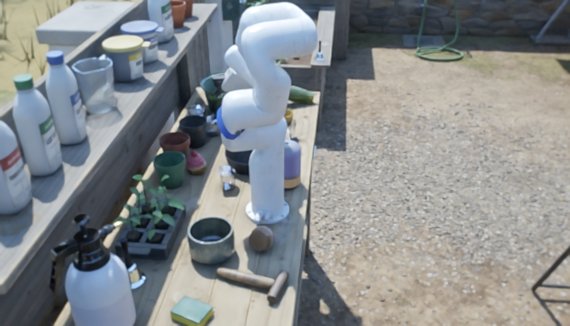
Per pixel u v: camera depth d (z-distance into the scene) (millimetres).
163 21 1763
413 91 4474
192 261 1429
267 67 1210
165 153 1741
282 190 1554
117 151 1703
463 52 5249
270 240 1437
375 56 5172
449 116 4082
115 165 1693
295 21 1228
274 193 1530
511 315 2407
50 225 983
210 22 3415
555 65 4945
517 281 2586
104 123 1309
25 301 1227
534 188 3255
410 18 5650
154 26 1613
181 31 1908
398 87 4546
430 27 5691
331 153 3623
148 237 1439
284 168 1667
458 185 3286
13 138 965
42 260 1291
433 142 3741
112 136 1253
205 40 3374
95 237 1101
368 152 3634
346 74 4797
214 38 3465
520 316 2401
